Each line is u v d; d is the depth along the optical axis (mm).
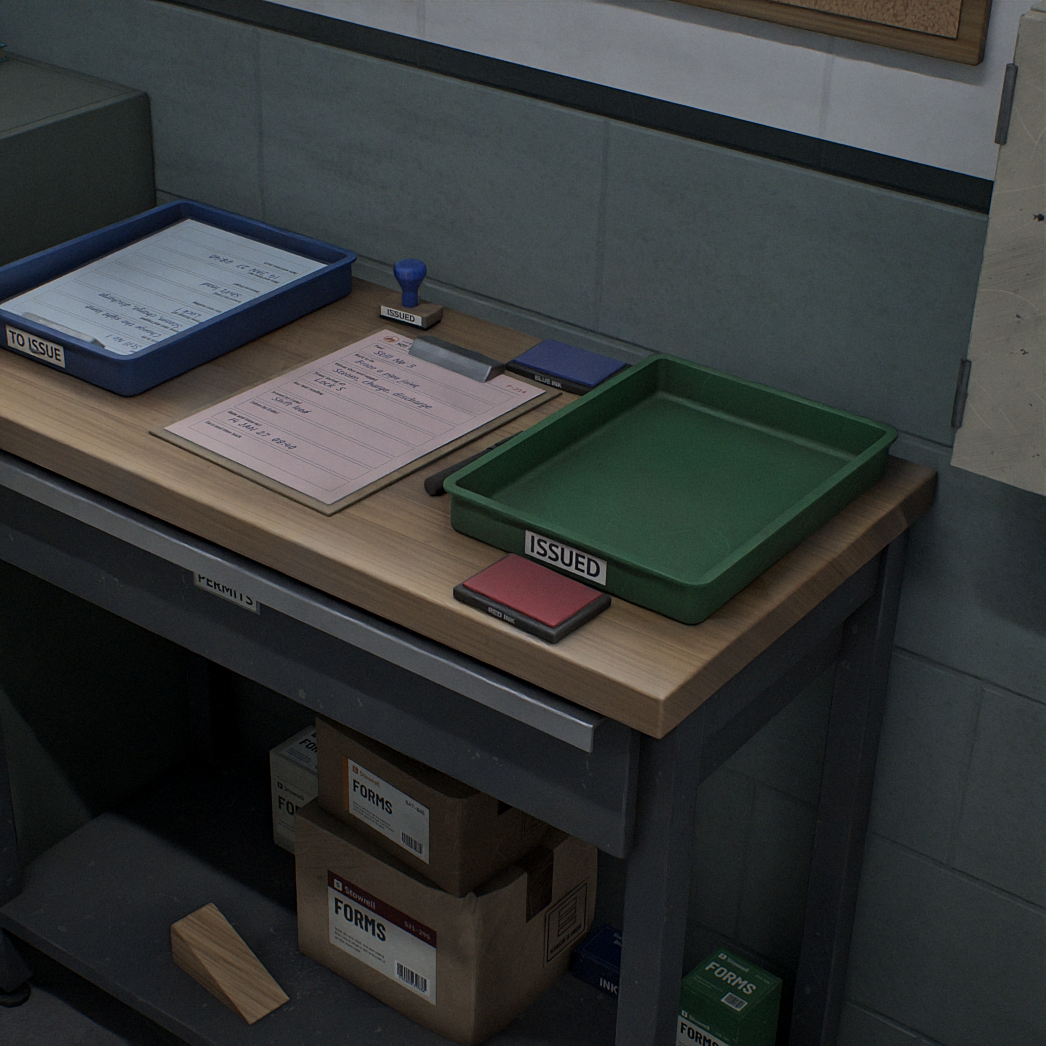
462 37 1915
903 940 2032
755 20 1714
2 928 2313
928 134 1658
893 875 2005
